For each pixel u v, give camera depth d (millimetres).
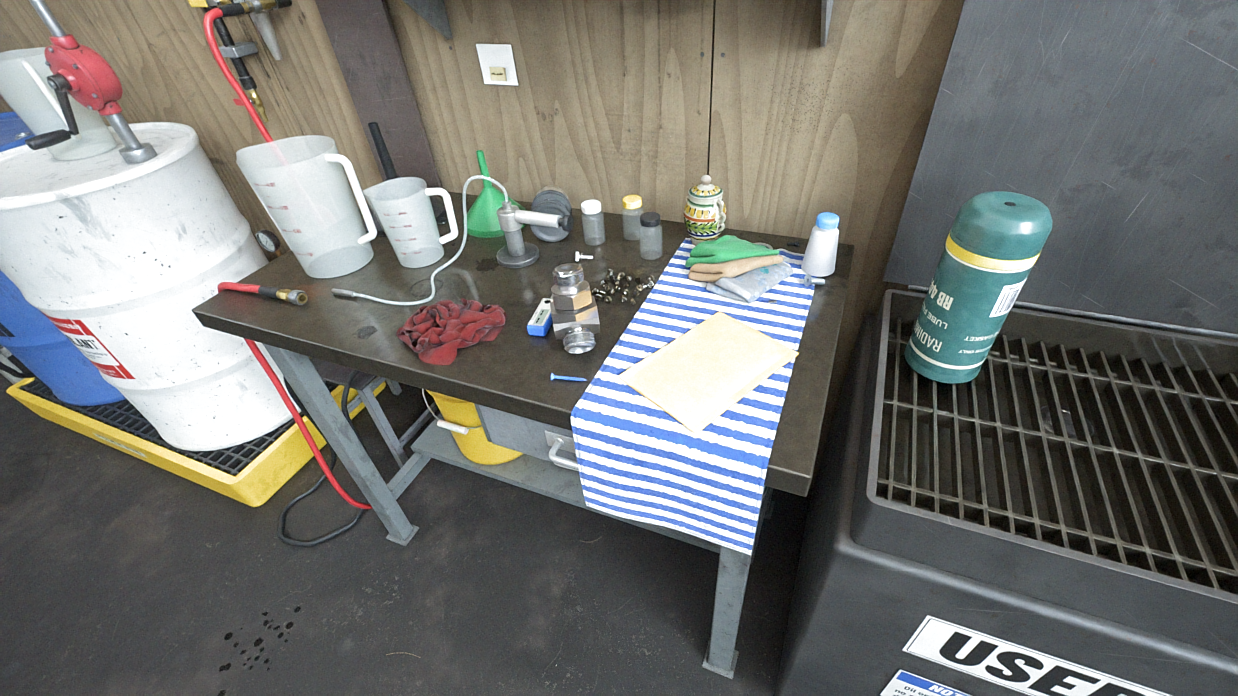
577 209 1290
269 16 1285
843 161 1037
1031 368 925
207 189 1505
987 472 819
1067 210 858
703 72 1031
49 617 1531
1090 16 728
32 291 1371
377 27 1203
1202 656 622
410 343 905
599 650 1378
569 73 1133
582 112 1177
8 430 2126
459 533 1659
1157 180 795
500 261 1102
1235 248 804
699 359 839
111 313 1418
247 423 1769
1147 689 684
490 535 1647
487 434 989
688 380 805
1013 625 706
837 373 1365
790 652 1045
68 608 1548
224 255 1552
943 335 853
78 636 1485
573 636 1408
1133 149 786
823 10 824
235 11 1139
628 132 1166
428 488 1795
